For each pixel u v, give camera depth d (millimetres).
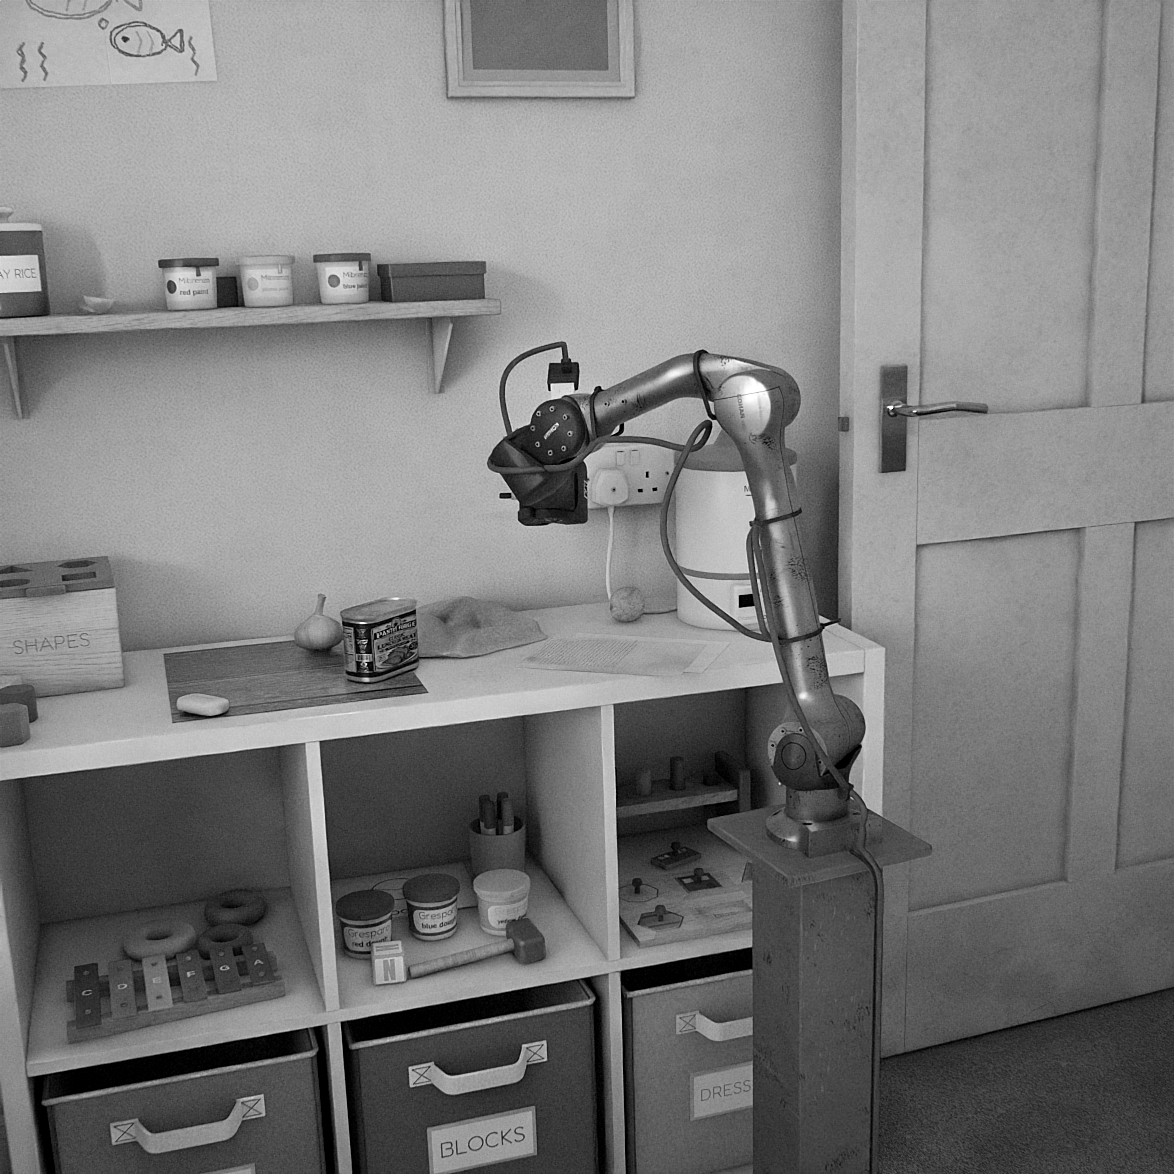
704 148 2050
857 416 2013
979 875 2266
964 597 2152
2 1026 1591
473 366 2012
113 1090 1663
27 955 1748
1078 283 2110
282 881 2052
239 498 1951
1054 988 2349
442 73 1918
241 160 1864
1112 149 2068
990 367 2087
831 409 2194
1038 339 2105
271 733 1617
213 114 1842
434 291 1845
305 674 1791
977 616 2166
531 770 2093
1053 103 2036
